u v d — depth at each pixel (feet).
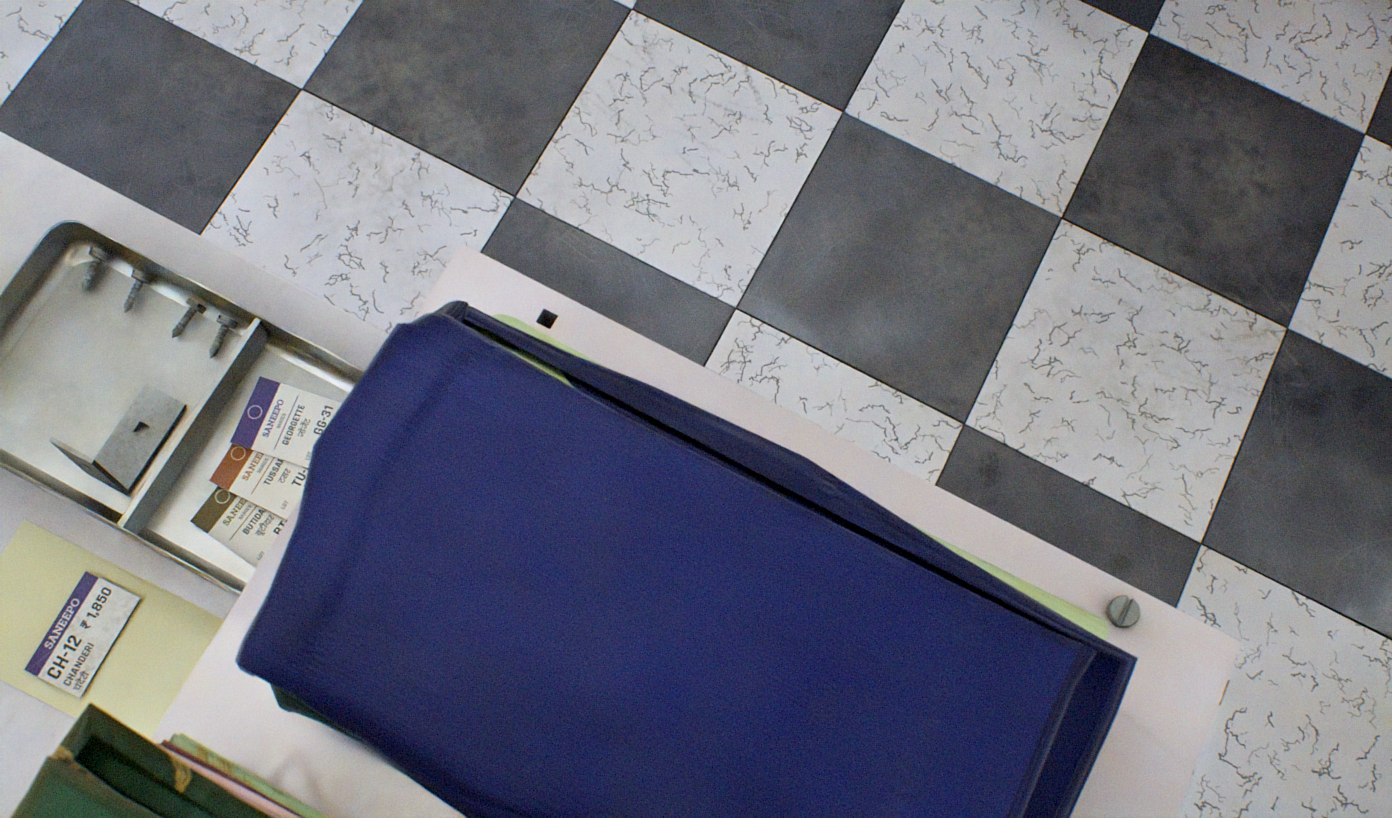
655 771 1.099
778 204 4.882
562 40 5.035
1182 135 5.056
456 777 1.093
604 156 4.902
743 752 1.107
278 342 2.111
